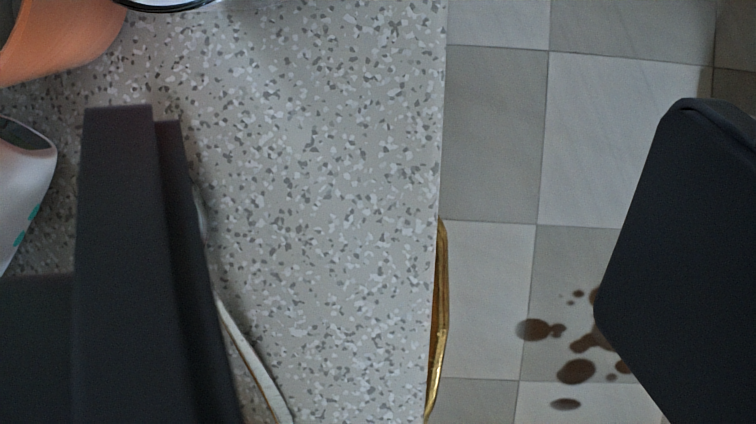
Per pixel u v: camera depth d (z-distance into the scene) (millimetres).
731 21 1087
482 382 1284
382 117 283
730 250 60
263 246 301
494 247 1222
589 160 1171
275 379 315
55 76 292
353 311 304
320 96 283
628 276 75
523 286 1233
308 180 292
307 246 299
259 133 289
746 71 1106
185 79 287
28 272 316
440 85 279
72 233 308
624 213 1185
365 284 300
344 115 284
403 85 279
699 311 64
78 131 297
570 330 1245
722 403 61
